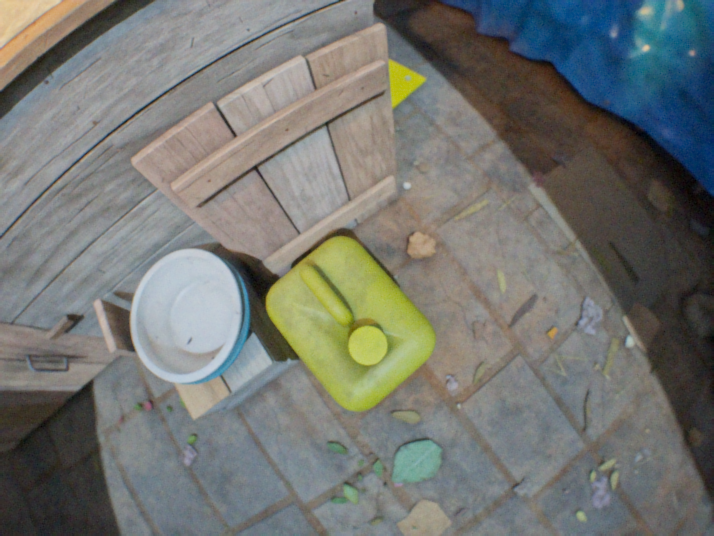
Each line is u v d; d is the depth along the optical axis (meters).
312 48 0.432
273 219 0.674
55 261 0.393
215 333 0.602
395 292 0.541
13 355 0.438
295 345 0.522
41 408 0.633
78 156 0.312
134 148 0.369
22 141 0.240
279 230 0.717
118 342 0.489
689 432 0.691
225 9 0.301
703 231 0.901
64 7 0.185
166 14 0.260
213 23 0.307
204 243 0.658
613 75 0.831
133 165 0.373
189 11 0.275
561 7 0.806
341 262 0.544
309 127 0.517
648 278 0.857
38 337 0.467
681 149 0.793
